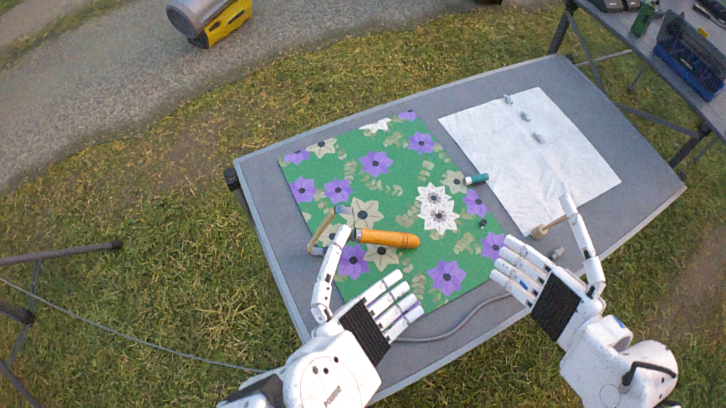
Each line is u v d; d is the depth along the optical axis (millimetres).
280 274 584
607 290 1169
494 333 539
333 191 660
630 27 811
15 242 1231
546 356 1072
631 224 635
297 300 564
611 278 1202
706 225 1314
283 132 1510
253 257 1239
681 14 783
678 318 1107
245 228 1294
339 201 649
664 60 738
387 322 479
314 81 1676
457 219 634
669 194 674
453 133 734
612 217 643
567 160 707
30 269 1174
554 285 430
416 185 668
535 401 1002
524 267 485
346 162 691
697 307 1123
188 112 1585
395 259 597
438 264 593
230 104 1602
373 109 765
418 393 1027
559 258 601
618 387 291
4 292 1112
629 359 294
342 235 472
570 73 858
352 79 1665
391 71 1716
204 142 1491
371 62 1745
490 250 606
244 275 1206
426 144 716
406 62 1754
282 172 683
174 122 1555
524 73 844
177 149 1473
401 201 651
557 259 600
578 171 694
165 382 1013
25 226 1271
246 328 1117
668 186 685
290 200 653
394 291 505
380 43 1829
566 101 801
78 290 1147
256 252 1249
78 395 956
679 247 1261
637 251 1255
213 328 1100
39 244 1232
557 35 1037
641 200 664
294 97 1621
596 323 358
